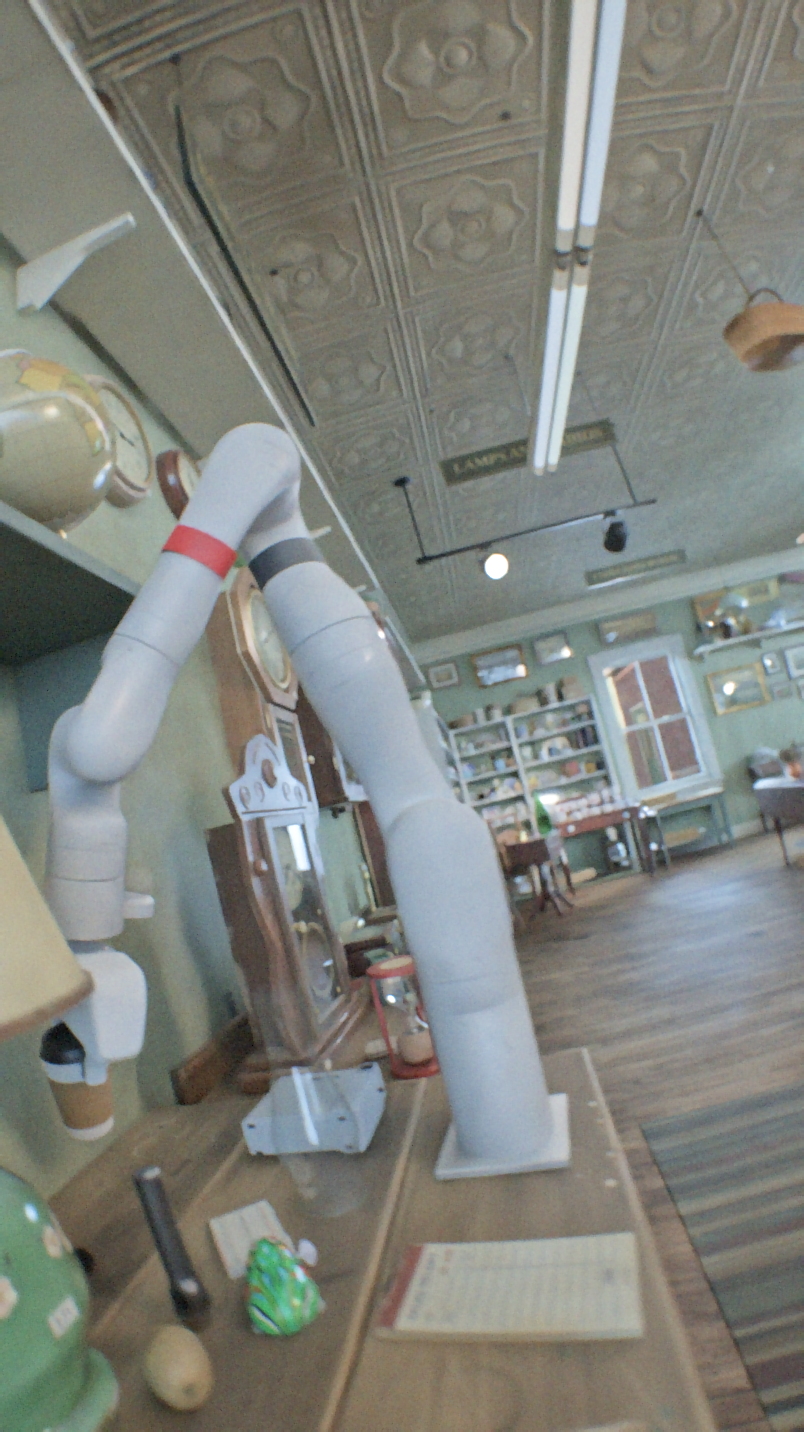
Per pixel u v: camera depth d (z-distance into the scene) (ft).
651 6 3.390
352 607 1.831
